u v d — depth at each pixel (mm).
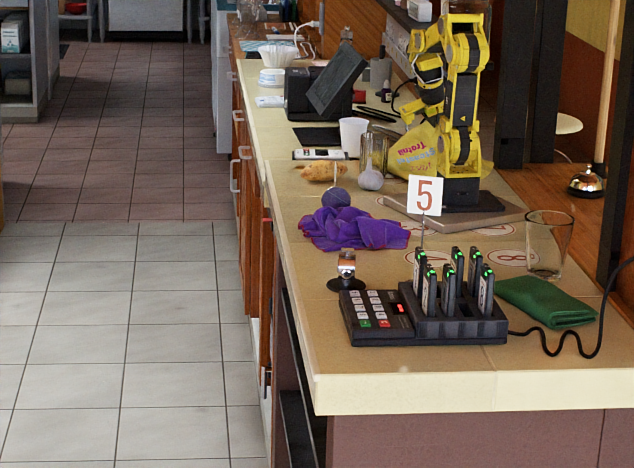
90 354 4162
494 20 8846
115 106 7656
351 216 2448
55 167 6318
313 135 3390
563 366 1877
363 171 2733
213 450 3560
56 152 6595
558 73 2927
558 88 2940
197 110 7611
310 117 3571
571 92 7092
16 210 5626
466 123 2536
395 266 2276
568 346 1950
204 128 7182
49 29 7714
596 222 2562
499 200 2627
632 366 1883
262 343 3698
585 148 6853
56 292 4686
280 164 2915
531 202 2683
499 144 2916
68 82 8297
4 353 4147
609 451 1933
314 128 3467
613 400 1891
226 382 3990
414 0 3847
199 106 7716
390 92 3837
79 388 3914
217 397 3886
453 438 1896
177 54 9356
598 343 1931
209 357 4170
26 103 7243
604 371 1872
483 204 2566
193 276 4892
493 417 1890
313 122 3572
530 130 2989
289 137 3398
